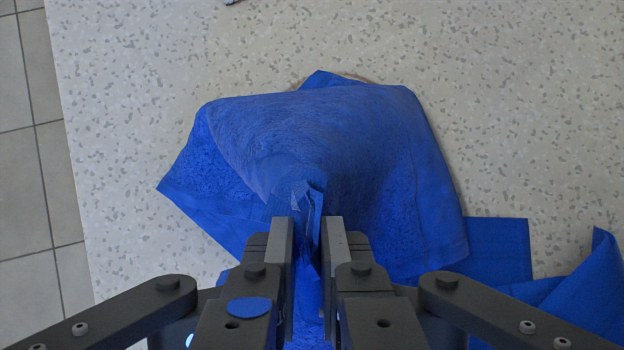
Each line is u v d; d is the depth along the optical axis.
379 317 0.085
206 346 0.077
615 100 0.296
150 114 0.286
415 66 0.296
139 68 0.291
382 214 0.230
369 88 0.249
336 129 0.197
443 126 0.290
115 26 0.295
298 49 0.296
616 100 0.296
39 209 1.179
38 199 1.183
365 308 0.088
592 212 0.283
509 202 0.282
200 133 0.262
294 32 0.298
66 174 1.196
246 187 0.267
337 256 0.124
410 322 0.084
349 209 0.202
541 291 0.271
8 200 1.180
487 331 0.093
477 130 0.290
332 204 0.177
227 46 0.295
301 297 0.156
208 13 0.299
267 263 0.118
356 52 0.297
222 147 0.219
